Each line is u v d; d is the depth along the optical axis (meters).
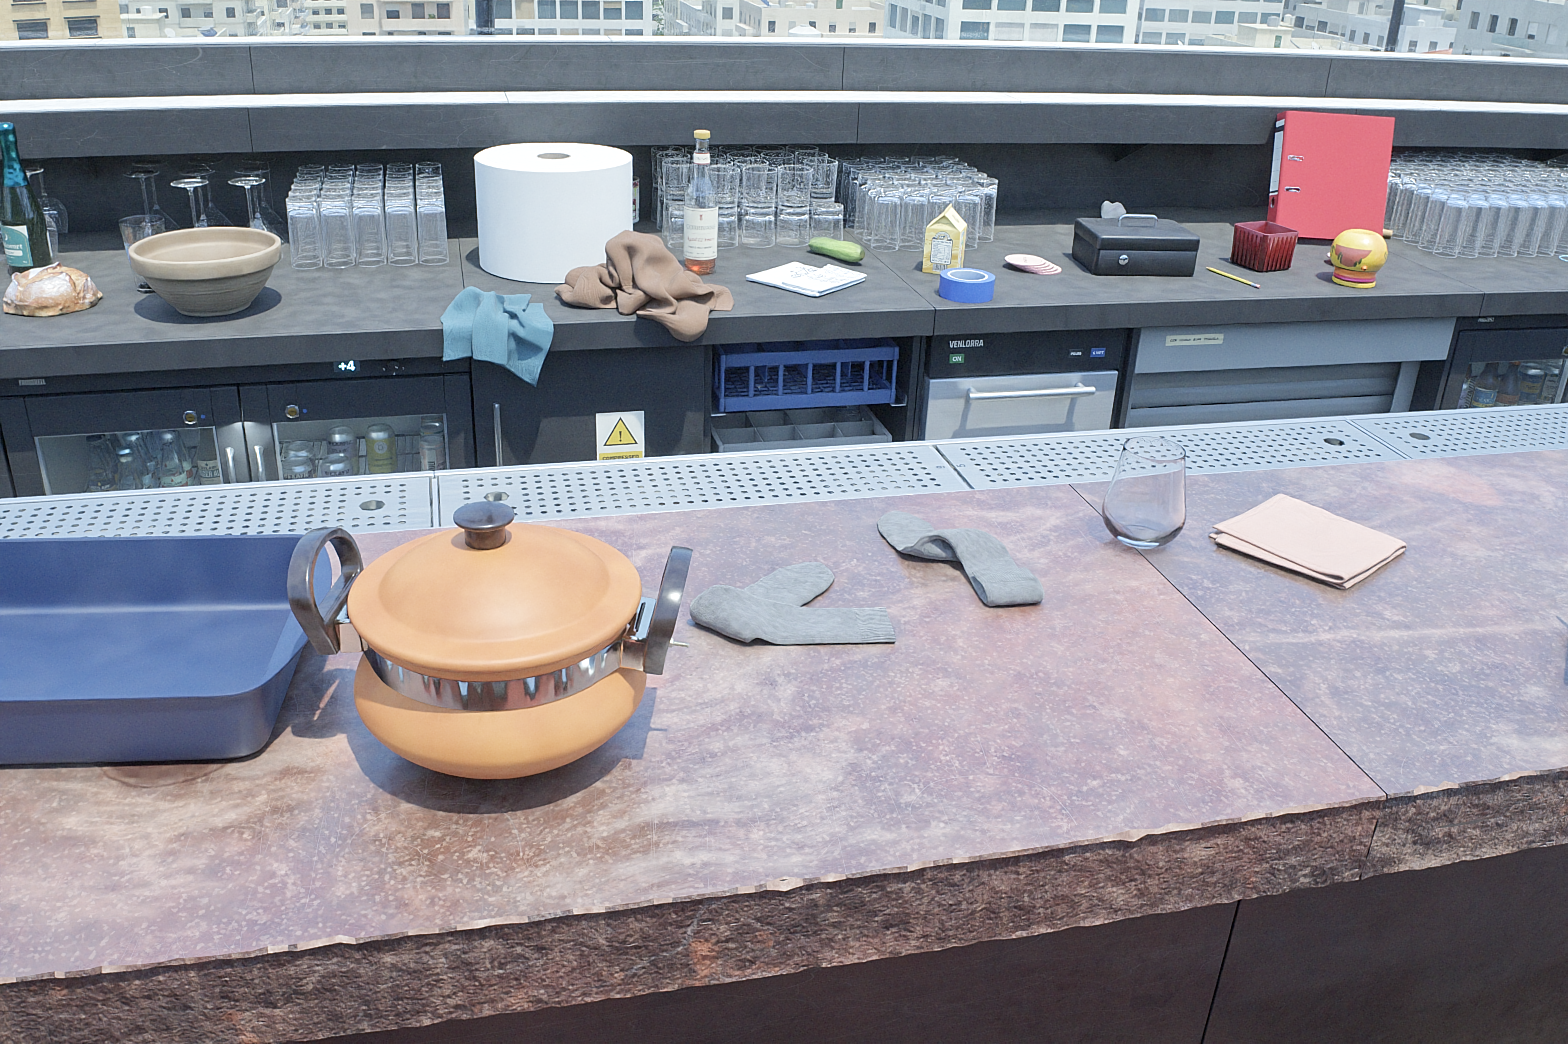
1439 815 1.068
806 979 1.362
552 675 0.945
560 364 2.726
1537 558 1.426
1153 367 3.066
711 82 3.258
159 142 2.881
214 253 2.726
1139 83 3.518
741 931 0.940
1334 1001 1.595
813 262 3.110
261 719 1.012
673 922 0.920
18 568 1.188
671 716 1.103
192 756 1.010
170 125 2.872
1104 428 3.107
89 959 0.831
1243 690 1.169
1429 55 3.777
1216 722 1.123
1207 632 1.258
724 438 3.050
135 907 0.875
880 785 1.030
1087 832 0.987
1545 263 3.433
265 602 1.224
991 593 1.281
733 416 3.135
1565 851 1.581
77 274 2.616
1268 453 1.672
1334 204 3.447
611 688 0.989
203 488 1.462
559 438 2.796
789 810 0.998
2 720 0.970
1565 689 1.187
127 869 0.908
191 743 1.002
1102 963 1.460
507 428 2.758
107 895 0.884
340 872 0.916
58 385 2.509
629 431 2.827
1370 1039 1.650
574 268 2.783
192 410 2.589
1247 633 1.259
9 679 1.101
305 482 1.486
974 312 2.843
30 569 1.190
